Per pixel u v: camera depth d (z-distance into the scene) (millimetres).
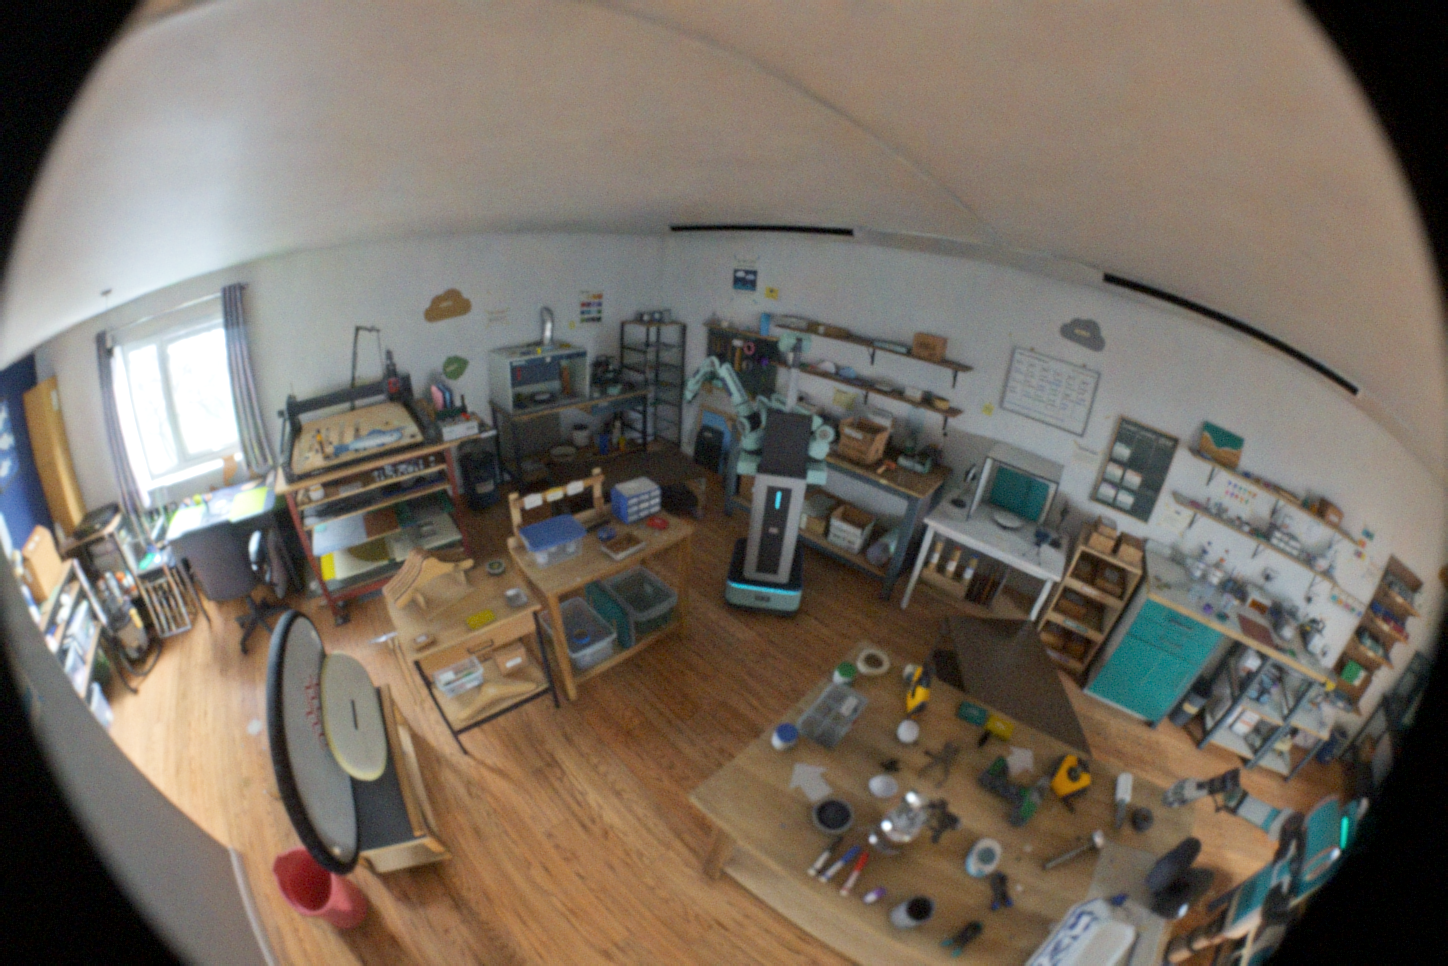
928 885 726
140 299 1183
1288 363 1122
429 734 1744
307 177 671
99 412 1026
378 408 2870
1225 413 1614
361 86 351
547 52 401
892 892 725
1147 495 2097
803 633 2780
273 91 245
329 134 475
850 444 3127
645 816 1590
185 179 309
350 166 708
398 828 1021
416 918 852
